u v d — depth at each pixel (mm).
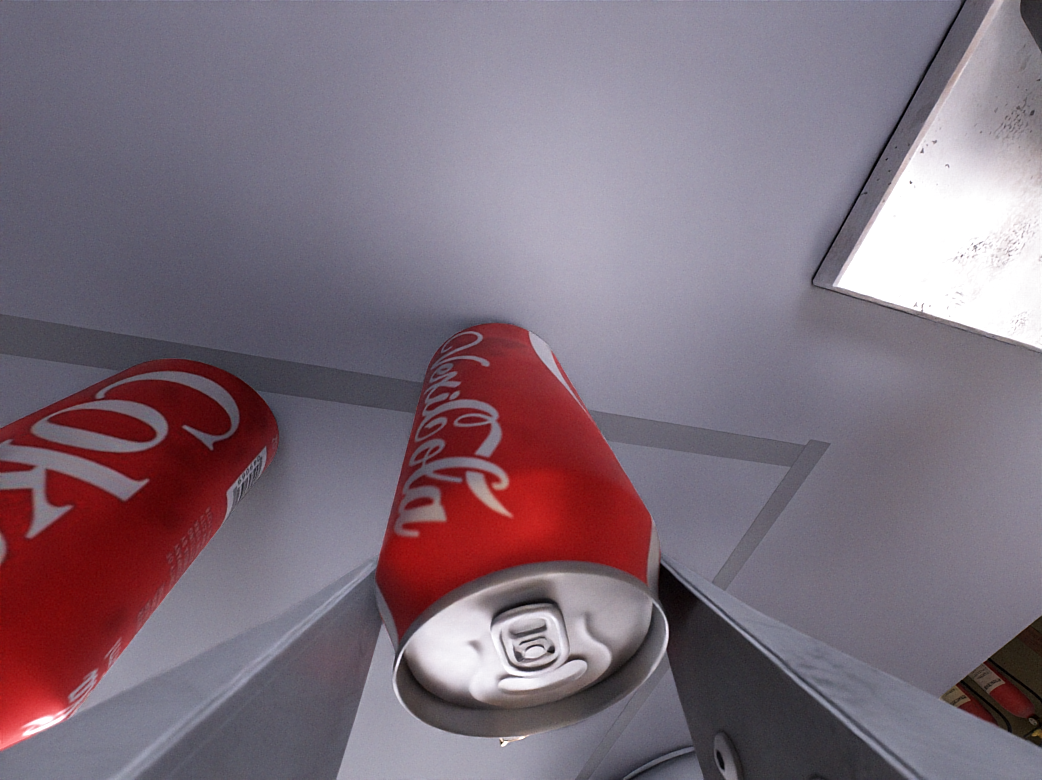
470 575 56
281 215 132
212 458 120
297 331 150
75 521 83
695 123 138
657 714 349
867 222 153
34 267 128
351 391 165
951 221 156
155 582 96
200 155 122
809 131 145
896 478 247
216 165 123
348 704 66
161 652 219
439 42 118
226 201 128
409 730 298
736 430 208
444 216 140
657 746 381
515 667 67
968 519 281
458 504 64
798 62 134
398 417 174
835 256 163
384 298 150
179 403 121
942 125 138
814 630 322
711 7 124
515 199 141
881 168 151
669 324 173
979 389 222
